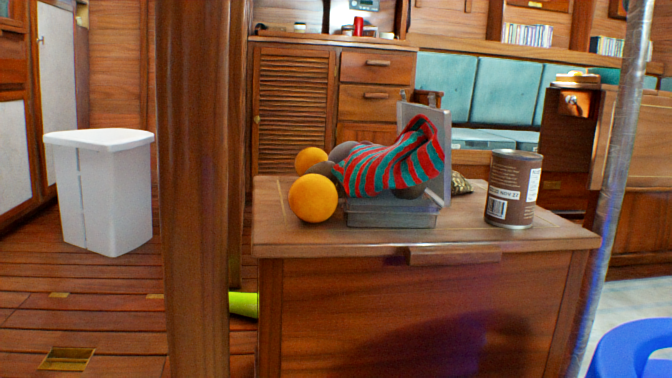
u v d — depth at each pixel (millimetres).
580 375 1010
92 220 1580
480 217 709
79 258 1544
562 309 673
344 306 609
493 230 646
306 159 860
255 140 2249
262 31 2127
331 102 2263
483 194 865
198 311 583
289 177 926
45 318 1140
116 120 2576
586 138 1860
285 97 2229
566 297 669
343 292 604
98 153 1495
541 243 618
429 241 592
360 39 2209
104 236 1568
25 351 989
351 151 711
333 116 2303
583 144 1864
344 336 621
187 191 541
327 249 567
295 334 608
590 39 2892
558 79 1713
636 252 1734
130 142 1541
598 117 1489
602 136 1492
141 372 967
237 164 1309
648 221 1713
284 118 2249
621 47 2859
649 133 1523
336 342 621
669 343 408
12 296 1232
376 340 631
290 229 609
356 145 734
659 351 1098
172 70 508
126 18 2486
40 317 1142
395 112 2328
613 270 1669
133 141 1558
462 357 665
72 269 1451
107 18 2468
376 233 611
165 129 528
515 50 2684
